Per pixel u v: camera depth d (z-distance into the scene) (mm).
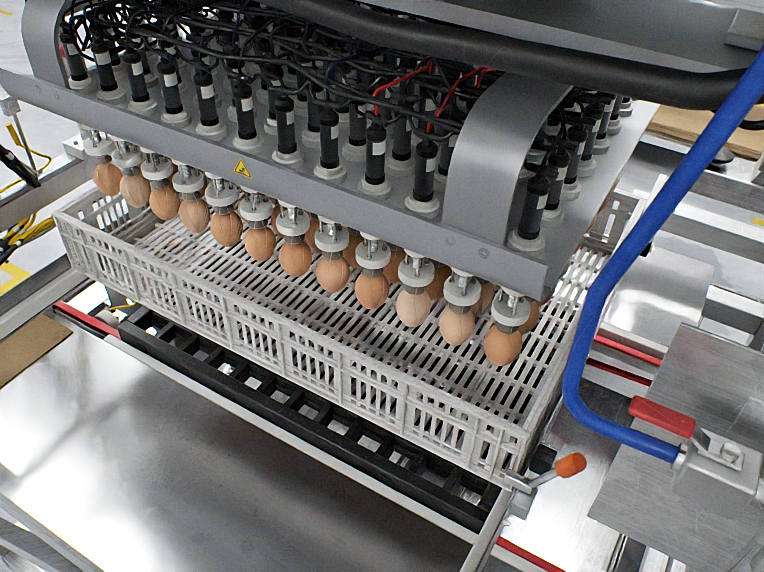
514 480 763
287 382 1128
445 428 810
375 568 906
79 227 991
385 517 964
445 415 792
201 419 1085
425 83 689
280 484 1000
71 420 1075
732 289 2772
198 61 753
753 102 338
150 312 1240
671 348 482
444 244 598
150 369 1162
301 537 937
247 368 1158
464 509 950
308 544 930
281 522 953
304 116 859
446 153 710
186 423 1078
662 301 1332
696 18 665
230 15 919
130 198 965
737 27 617
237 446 1048
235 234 903
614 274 434
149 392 1123
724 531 564
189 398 1117
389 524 956
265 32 763
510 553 928
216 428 1073
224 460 1028
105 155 974
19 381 1132
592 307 456
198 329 991
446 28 497
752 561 508
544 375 956
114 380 1141
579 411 508
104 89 860
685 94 422
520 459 757
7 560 1547
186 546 921
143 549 916
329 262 829
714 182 1227
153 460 1024
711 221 1333
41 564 1262
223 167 700
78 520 944
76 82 881
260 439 1059
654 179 3402
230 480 1002
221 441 1054
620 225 1136
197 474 1008
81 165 1346
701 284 1375
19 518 1025
